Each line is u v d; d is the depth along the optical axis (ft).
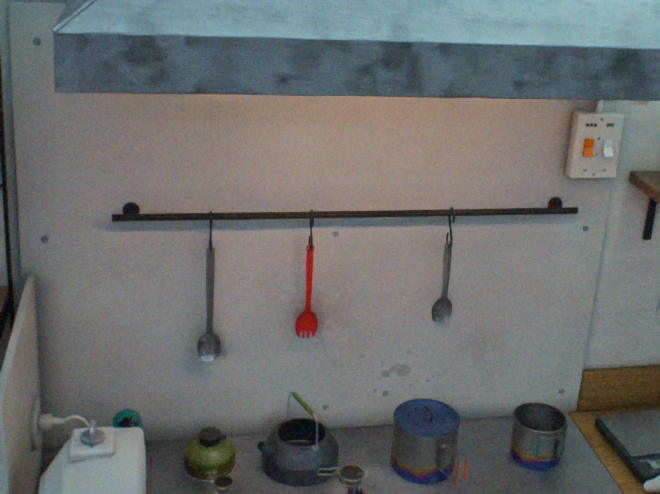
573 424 6.313
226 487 5.137
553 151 5.798
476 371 6.173
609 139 5.744
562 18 4.034
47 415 5.176
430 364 6.075
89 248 5.316
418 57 3.858
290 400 5.921
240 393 5.825
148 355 5.604
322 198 5.546
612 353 6.431
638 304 6.353
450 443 5.538
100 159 5.174
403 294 5.869
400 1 3.881
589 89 4.081
